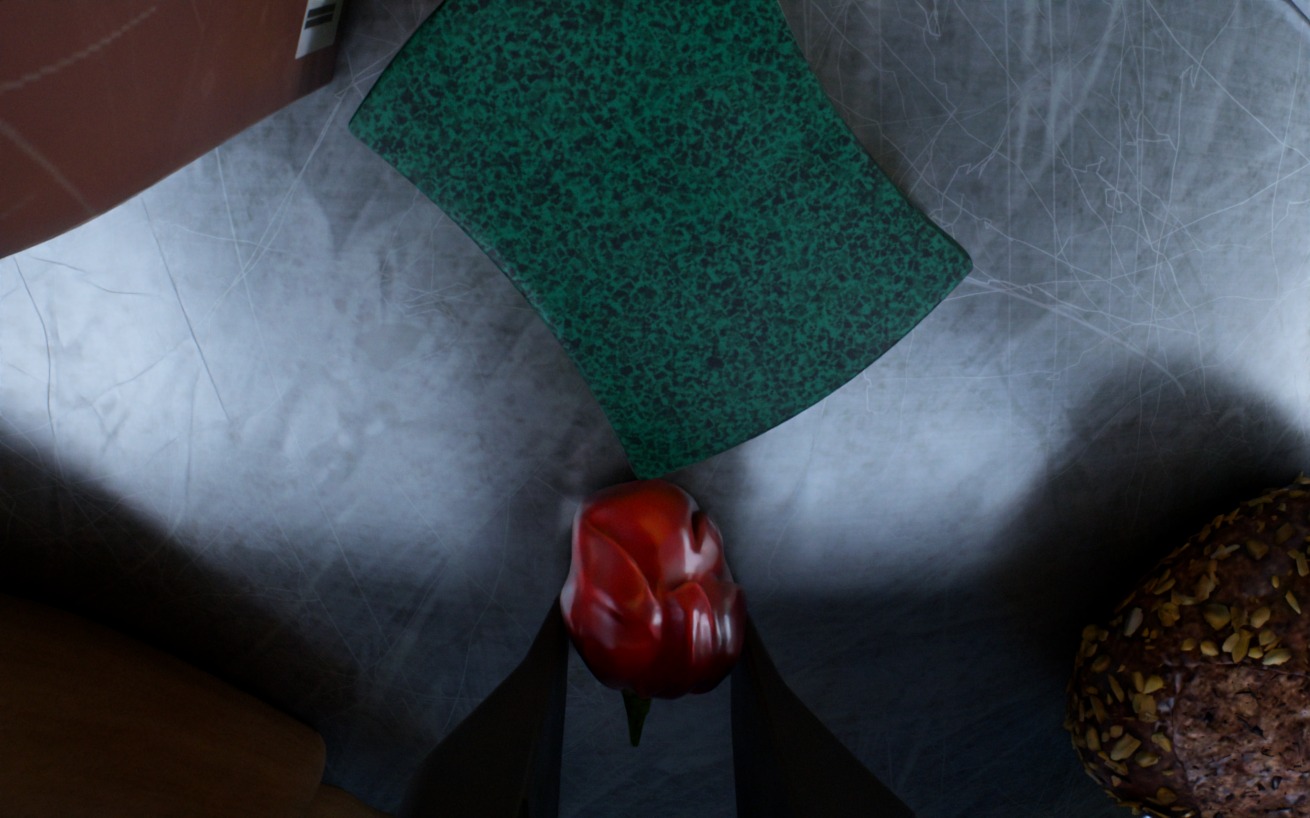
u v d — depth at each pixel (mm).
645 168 121
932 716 219
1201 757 159
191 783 134
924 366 175
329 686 170
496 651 176
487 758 109
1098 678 187
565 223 120
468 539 164
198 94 73
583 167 119
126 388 133
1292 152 182
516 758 112
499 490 162
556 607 163
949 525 192
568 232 121
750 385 136
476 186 116
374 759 182
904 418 178
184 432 140
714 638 151
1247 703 158
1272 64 173
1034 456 191
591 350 128
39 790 122
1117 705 176
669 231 125
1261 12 168
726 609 155
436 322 148
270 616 159
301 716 172
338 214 137
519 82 112
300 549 156
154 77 61
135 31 55
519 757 112
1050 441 191
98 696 131
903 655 206
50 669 129
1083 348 184
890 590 195
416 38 107
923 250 135
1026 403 185
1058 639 220
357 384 148
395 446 154
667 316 129
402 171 112
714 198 125
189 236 129
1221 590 177
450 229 143
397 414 152
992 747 235
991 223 168
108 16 51
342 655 168
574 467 164
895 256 135
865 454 179
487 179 116
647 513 154
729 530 178
